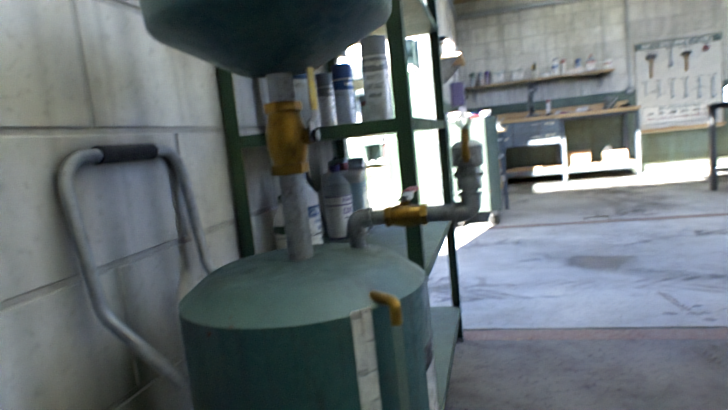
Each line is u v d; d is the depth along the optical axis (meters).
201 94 1.181
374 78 1.233
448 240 2.075
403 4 1.496
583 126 7.333
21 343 0.700
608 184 6.268
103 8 0.896
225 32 0.690
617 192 5.564
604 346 1.910
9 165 0.703
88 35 0.858
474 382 1.744
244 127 1.381
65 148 0.796
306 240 0.839
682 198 4.791
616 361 1.785
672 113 7.021
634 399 1.538
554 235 3.824
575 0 7.101
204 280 0.824
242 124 1.365
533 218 4.582
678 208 4.342
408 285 0.767
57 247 0.769
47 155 0.763
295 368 0.673
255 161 1.424
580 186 6.354
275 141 0.807
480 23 7.464
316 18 0.690
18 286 0.702
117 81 0.917
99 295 0.779
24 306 0.708
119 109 0.917
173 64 1.084
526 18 7.307
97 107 0.866
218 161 1.233
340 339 0.679
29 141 0.735
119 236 0.895
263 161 1.472
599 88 7.213
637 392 1.575
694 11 6.806
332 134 1.201
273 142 0.809
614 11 7.030
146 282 0.955
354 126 1.186
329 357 0.677
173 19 0.679
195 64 1.165
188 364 0.772
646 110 7.091
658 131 7.093
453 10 6.927
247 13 0.656
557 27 7.229
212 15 0.659
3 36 0.707
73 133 0.817
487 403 1.603
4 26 0.709
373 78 1.233
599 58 7.158
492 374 1.786
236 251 1.287
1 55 0.702
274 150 0.811
